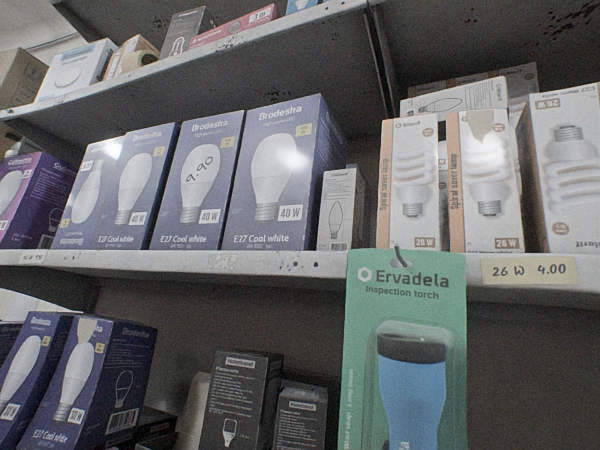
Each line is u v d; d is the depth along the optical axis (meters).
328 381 0.582
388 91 0.599
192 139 0.529
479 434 0.532
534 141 0.308
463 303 0.257
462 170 0.336
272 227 0.408
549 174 0.292
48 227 0.738
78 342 0.555
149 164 0.549
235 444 0.451
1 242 0.667
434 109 0.389
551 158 0.296
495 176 0.320
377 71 0.520
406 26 0.500
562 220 0.277
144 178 0.542
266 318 0.766
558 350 0.527
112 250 0.493
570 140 0.296
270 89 0.670
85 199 0.609
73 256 0.530
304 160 0.421
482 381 0.554
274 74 0.628
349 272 0.302
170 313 0.895
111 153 0.623
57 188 0.758
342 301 0.680
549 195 0.287
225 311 0.821
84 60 0.881
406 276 0.280
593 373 0.506
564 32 0.490
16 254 0.606
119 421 0.544
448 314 0.260
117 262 0.478
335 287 0.631
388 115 0.592
